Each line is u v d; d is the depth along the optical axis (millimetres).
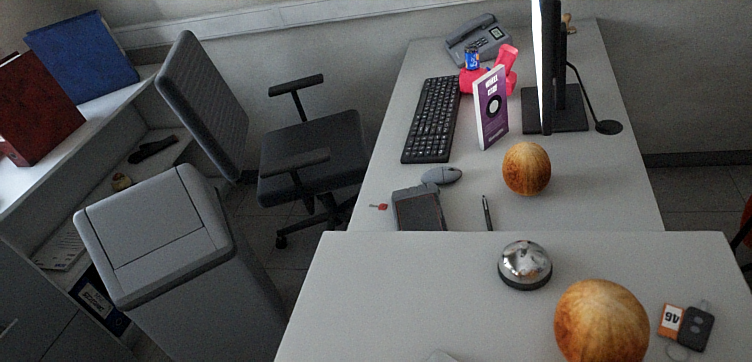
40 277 1493
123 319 1912
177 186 1335
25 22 1923
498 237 807
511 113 1359
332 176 1727
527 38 1684
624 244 740
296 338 741
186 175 1343
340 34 1948
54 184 1962
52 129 1731
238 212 2485
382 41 1931
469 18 1793
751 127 1864
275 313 1586
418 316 723
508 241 795
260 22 1928
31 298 1465
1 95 1571
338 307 769
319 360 703
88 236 1275
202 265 1337
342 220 2106
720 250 695
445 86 1510
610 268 713
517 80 1486
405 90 1592
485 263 771
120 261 1282
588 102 1202
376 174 1282
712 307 634
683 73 1771
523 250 710
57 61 1894
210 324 1465
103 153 2195
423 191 1132
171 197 1328
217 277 1384
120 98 1965
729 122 1868
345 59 2023
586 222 1000
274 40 2029
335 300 781
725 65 1721
